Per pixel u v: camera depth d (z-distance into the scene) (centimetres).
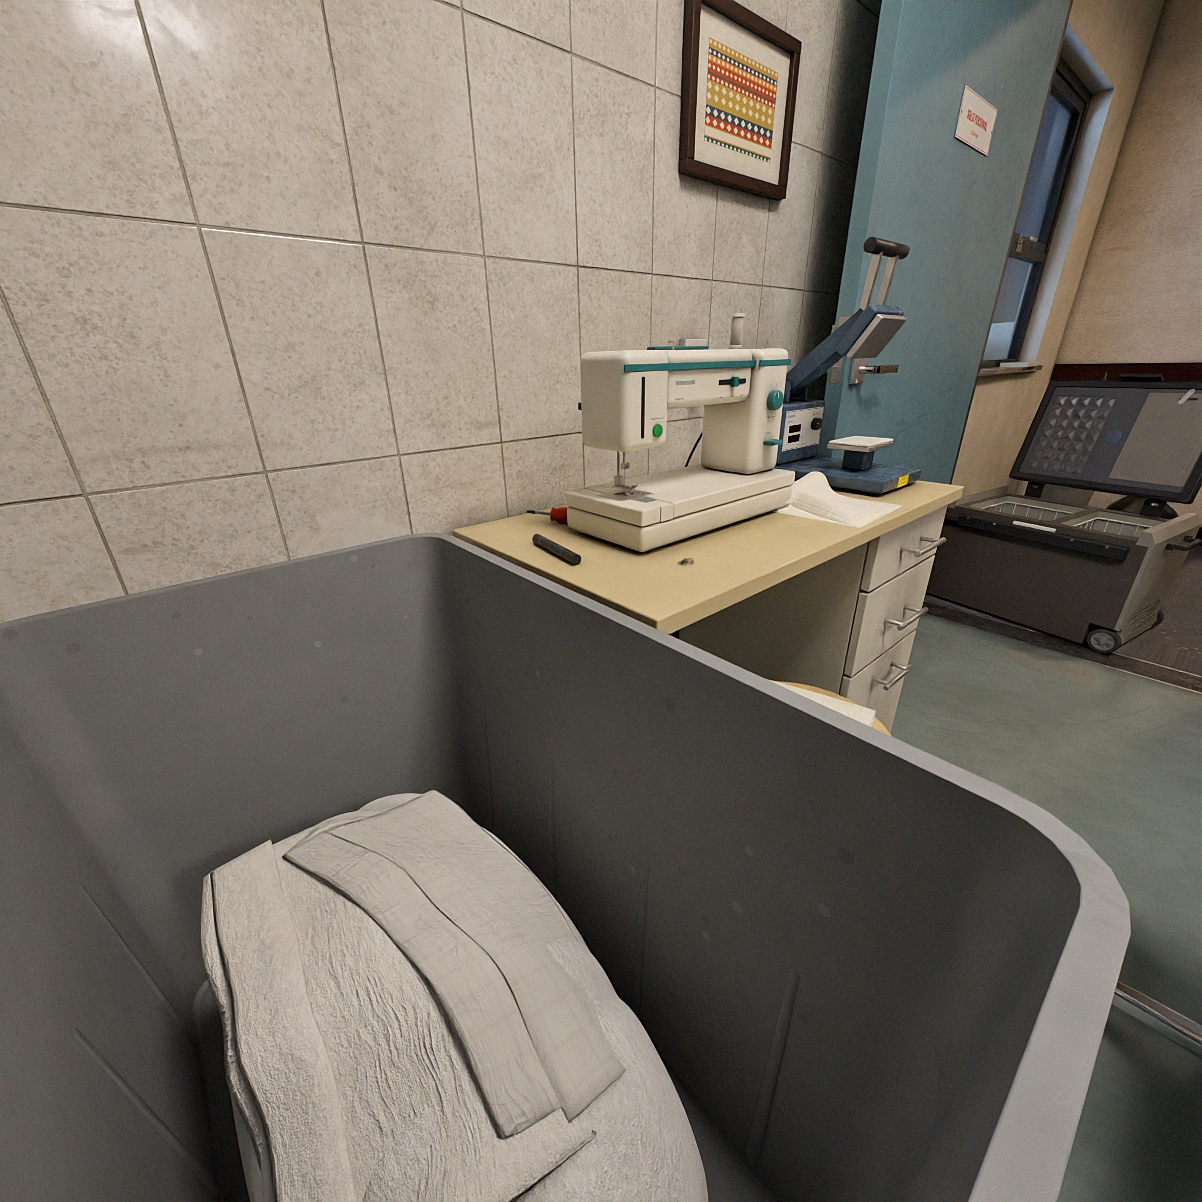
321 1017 47.7
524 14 82.5
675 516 84.6
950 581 240.3
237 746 79.6
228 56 63.5
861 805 40.8
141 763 72.4
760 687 45.8
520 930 54.9
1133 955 100.5
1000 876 34.2
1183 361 291.0
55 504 65.4
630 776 63.1
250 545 80.0
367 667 89.4
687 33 100.1
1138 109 278.8
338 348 79.7
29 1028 41.2
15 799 54.2
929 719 166.3
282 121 68.3
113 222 61.5
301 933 54.3
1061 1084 20.7
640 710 58.6
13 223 57.0
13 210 56.7
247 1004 49.2
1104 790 138.0
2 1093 35.6
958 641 210.6
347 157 73.8
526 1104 43.2
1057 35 156.0
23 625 61.6
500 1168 40.2
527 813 87.8
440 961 49.5
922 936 39.6
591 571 77.6
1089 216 287.8
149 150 61.7
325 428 81.8
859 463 121.1
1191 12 258.9
